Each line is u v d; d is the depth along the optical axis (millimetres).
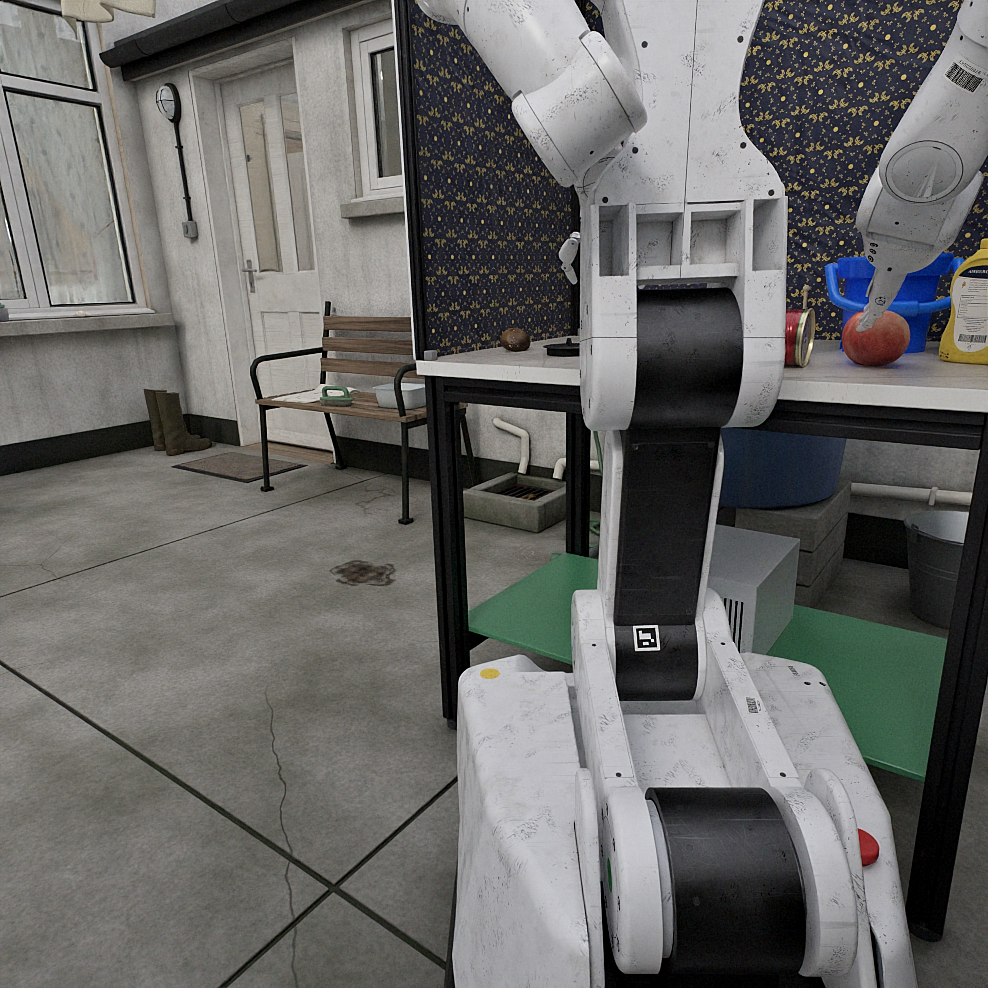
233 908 1155
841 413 955
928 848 1032
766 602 1334
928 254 795
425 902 1152
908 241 796
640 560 907
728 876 630
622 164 738
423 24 1257
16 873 1244
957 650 945
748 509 2045
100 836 1317
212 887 1196
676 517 875
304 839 1289
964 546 910
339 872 1215
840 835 679
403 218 3233
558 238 1698
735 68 720
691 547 896
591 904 668
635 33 718
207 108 3941
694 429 818
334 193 3445
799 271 1480
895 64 1308
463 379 1320
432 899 1157
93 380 4196
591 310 755
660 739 928
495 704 1005
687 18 714
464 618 1522
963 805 990
